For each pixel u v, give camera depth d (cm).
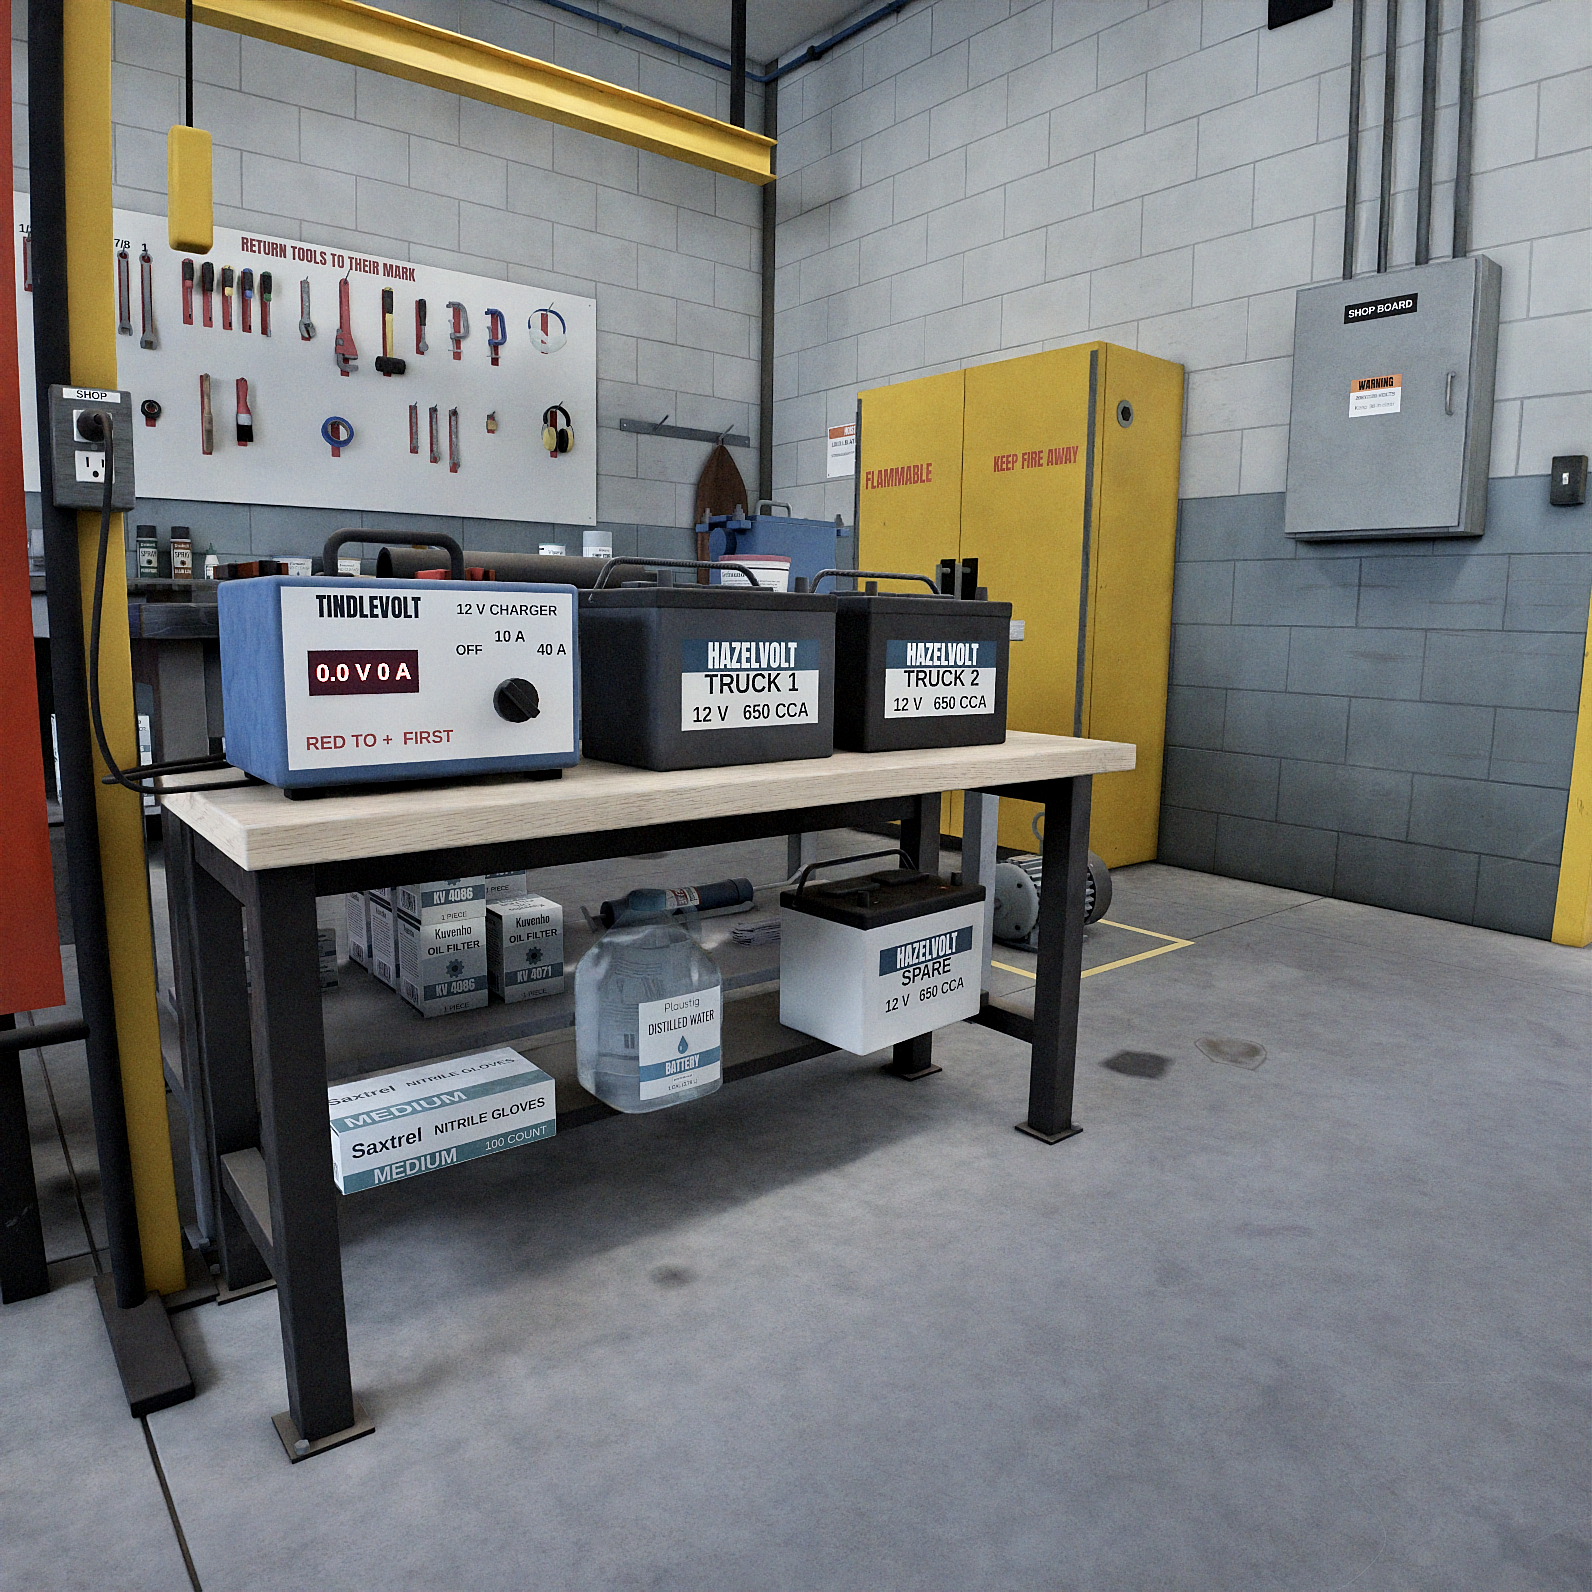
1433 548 300.3
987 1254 139.0
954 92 417.9
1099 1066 200.6
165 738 125.8
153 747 383.2
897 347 454.2
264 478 393.0
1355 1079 194.9
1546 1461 101.1
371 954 181.0
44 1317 119.4
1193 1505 97.2
